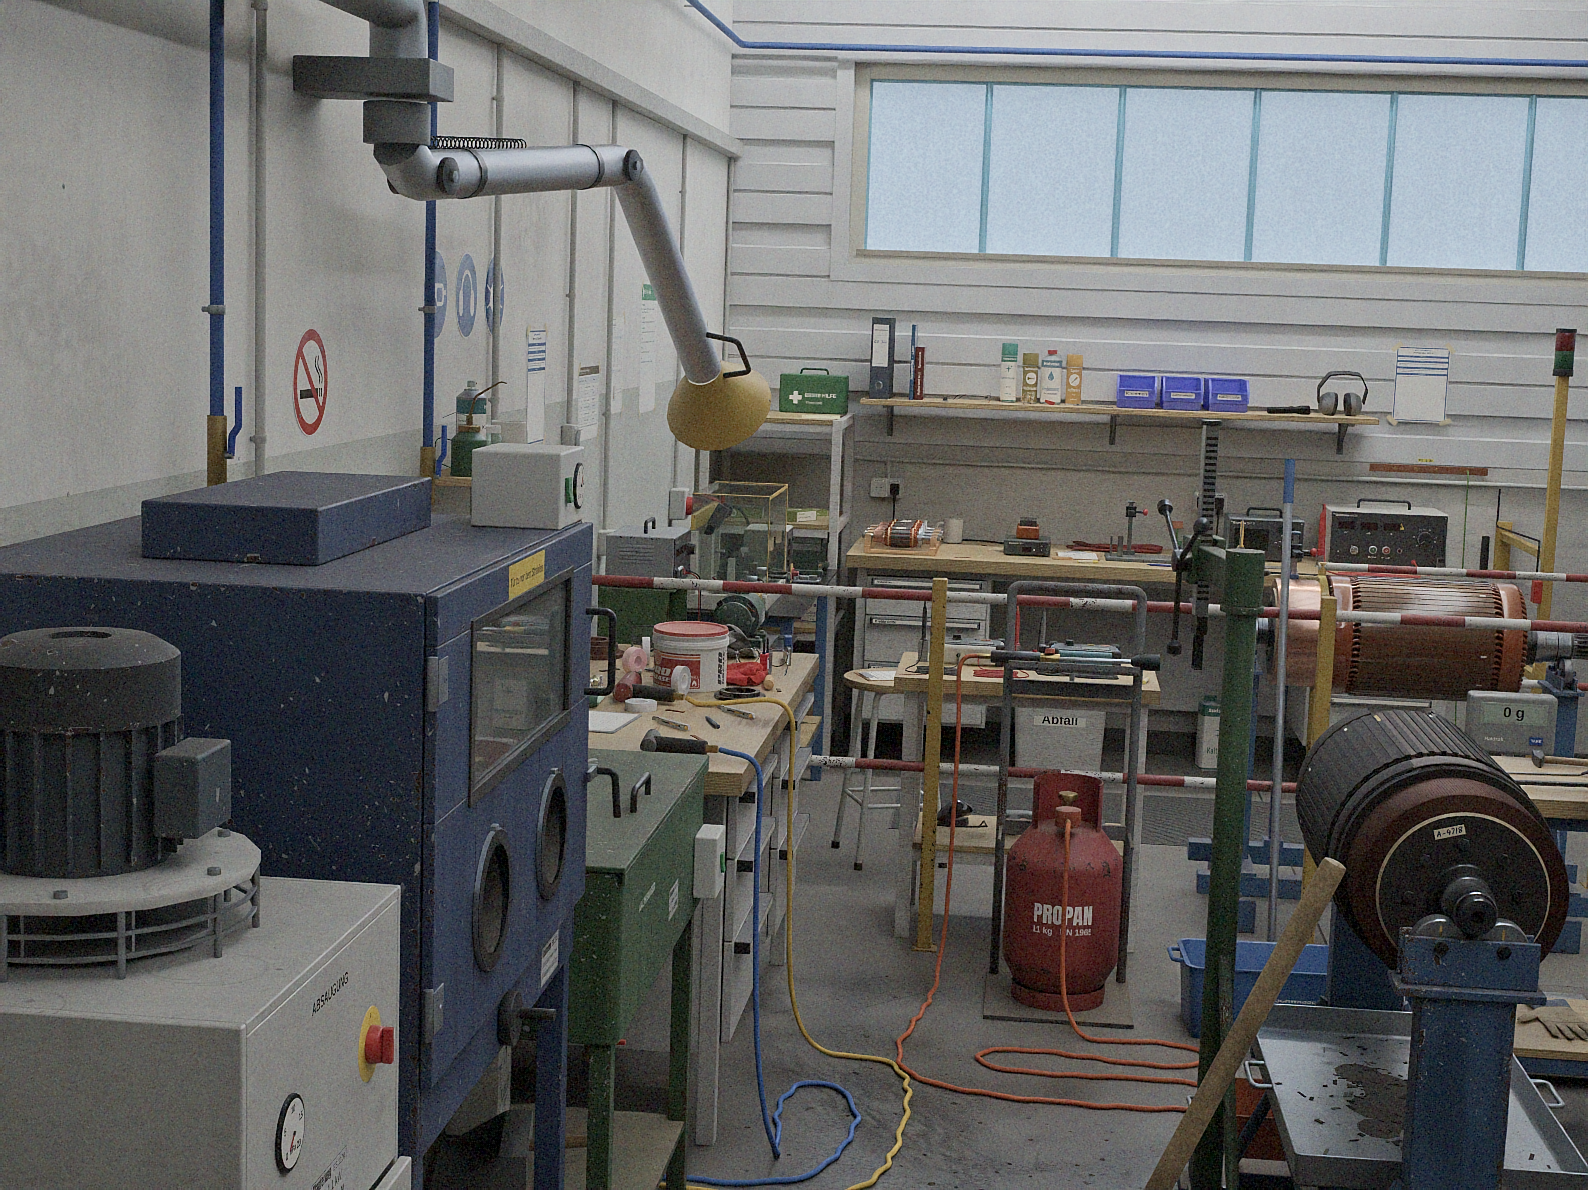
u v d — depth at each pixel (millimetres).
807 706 5736
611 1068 3510
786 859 5540
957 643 6458
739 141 8850
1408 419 8813
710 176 8532
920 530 8439
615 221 6693
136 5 3131
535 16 5534
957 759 5868
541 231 5717
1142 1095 5128
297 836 2496
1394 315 8768
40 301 2876
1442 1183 3370
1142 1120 4969
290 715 2478
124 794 2086
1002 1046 5434
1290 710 8784
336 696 2470
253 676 2477
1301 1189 3503
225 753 2152
